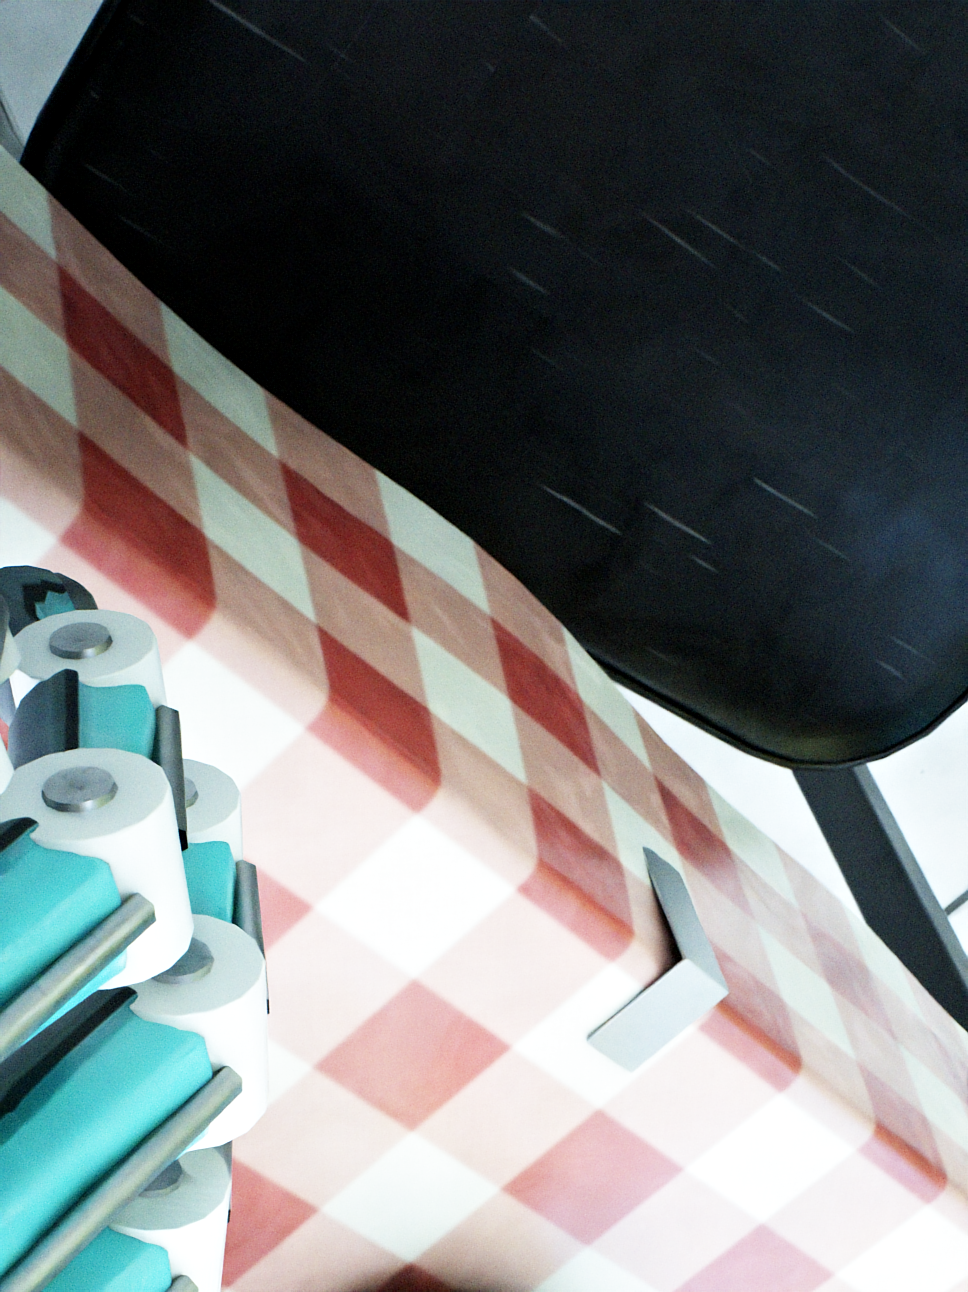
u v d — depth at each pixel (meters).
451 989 0.633
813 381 0.861
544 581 0.897
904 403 0.875
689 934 0.656
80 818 0.140
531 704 0.663
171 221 0.776
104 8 0.739
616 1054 0.659
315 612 0.590
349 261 0.796
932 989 1.143
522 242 0.804
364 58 0.754
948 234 0.834
